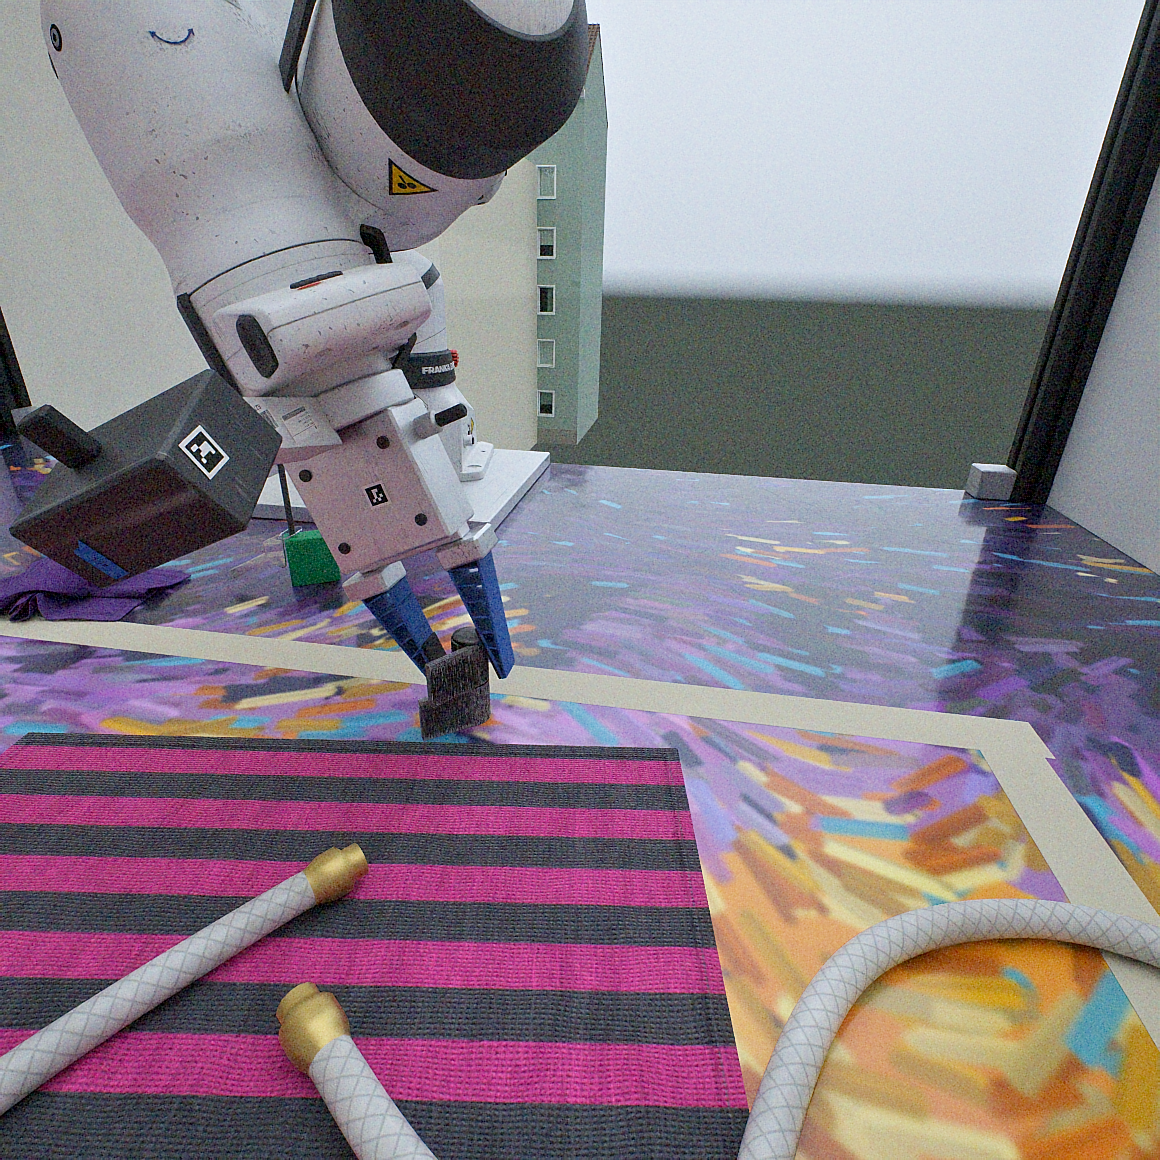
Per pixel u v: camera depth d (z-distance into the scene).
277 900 0.245
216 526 0.198
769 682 0.420
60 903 0.259
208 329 0.278
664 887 0.273
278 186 0.269
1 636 0.450
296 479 0.322
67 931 0.249
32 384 1.164
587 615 0.498
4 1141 0.188
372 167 0.287
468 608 0.343
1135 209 0.660
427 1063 0.210
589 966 0.241
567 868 0.281
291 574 0.526
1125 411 0.660
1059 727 0.383
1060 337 0.718
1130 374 0.658
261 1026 0.219
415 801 0.314
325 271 0.275
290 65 0.268
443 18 0.223
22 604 0.462
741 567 0.590
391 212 0.315
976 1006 0.233
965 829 0.309
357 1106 0.184
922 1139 0.196
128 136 0.251
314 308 0.235
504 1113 0.198
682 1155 0.189
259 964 0.238
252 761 0.337
